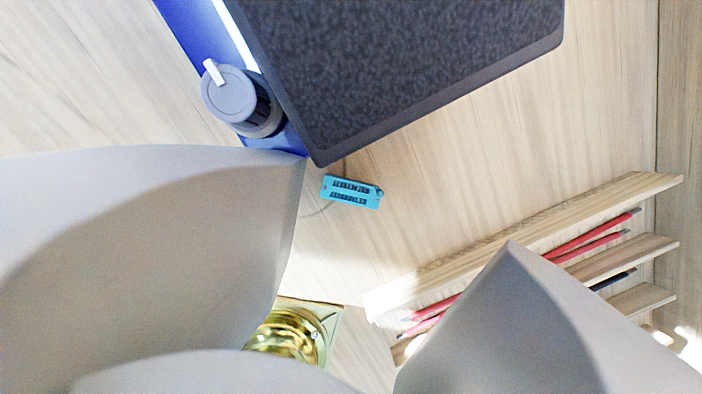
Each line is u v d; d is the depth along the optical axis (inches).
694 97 5.39
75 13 4.23
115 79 4.60
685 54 5.24
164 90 4.75
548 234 5.77
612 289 7.55
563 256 6.75
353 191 5.23
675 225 6.79
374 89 2.12
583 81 5.66
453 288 6.79
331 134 2.23
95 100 4.67
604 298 7.64
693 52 5.12
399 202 6.10
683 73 5.39
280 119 3.12
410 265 6.75
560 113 5.84
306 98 2.04
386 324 6.93
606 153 6.34
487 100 5.54
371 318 5.90
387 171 5.80
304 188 5.70
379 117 2.24
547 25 2.15
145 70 4.61
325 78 2.00
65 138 4.81
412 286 6.22
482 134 5.78
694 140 5.69
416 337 7.11
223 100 2.39
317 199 5.82
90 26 4.31
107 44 4.42
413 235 6.45
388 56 2.01
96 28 4.33
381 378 8.06
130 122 4.85
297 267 6.35
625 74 5.72
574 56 5.45
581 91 5.73
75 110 4.68
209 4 2.86
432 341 2.53
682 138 5.87
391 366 7.94
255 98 2.41
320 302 6.79
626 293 7.53
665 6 5.20
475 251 6.38
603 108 5.93
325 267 6.45
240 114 2.43
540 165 6.23
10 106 4.54
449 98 2.31
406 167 5.82
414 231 6.41
